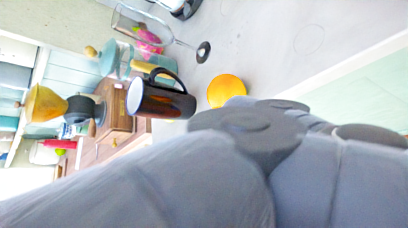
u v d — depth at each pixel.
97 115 0.831
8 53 0.809
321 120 0.086
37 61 0.857
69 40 0.753
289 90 0.387
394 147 0.061
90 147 1.268
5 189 3.355
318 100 0.514
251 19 0.481
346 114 0.625
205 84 0.566
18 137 1.337
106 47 0.581
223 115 0.050
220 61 0.536
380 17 0.305
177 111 0.533
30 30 0.693
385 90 0.508
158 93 0.496
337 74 0.355
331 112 0.596
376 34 0.304
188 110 0.553
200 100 0.572
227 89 0.409
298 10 0.398
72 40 0.760
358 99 0.537
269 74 0.422
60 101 0.762
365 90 0.495
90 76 1.280
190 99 0.558
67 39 0.751
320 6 0.369
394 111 0.648
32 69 1.000
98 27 0.840
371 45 0.306
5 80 0.944
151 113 0.503
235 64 0.496
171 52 0.730
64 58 1.125
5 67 0.943
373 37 0.306
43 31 0.714
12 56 0.818
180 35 0.702
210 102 0.431
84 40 0.786
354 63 0.332
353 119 0.673
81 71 1.233
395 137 0.064
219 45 0.549
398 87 0.484
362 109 0.603
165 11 0.811
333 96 0.504
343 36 0.334
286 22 0.413
